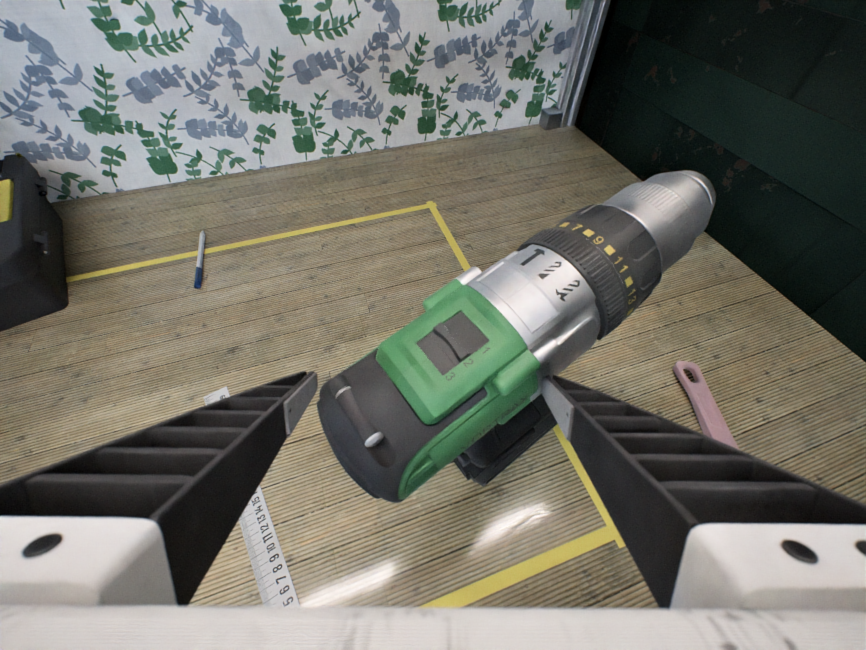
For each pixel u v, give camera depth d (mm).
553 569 355
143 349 503
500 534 372
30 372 480
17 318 518
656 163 912
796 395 469
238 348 506
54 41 551
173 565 68
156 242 637
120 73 601
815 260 662
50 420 441
